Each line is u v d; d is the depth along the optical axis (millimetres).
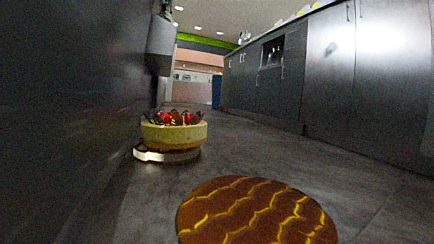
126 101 257
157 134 347
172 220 215
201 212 219
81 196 96
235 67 2164
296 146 780
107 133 169
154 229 189
